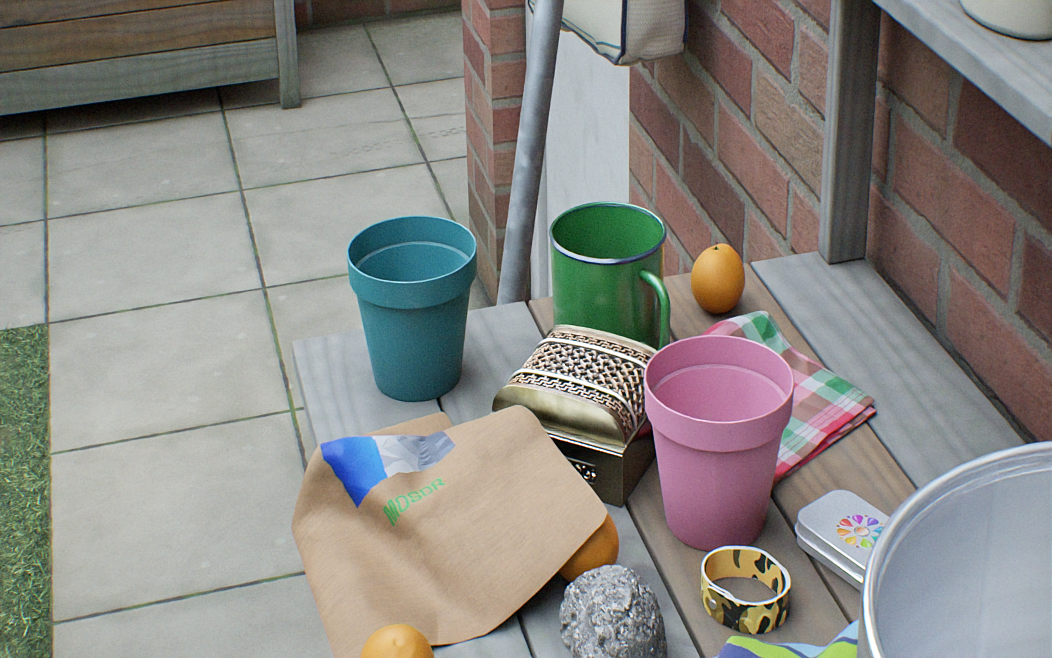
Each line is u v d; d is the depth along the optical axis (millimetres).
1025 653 815
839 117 1518
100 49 4102
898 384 1400
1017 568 795
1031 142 1300
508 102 3214
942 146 1443
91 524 2840
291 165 3999
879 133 1562
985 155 1372
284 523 2828
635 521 1262
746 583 1191
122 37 4106
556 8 1790
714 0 1952
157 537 2805
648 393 1196
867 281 1546
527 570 1161
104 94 4145
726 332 1409
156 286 3523
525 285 1908
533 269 3329
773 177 1834
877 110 1560
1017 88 998
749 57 1864
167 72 4167
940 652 794
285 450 3007
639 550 1225
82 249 3671
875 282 1544
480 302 3431
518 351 1460
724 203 1997
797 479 1293
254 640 2582
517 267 1891
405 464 1242
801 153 1749
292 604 2651
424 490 1226
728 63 1930
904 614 763
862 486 1283
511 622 1162
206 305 3451
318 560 1230
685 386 1260
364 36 4687
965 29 1075
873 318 1491
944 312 1474
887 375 1412
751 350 1249
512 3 3143
